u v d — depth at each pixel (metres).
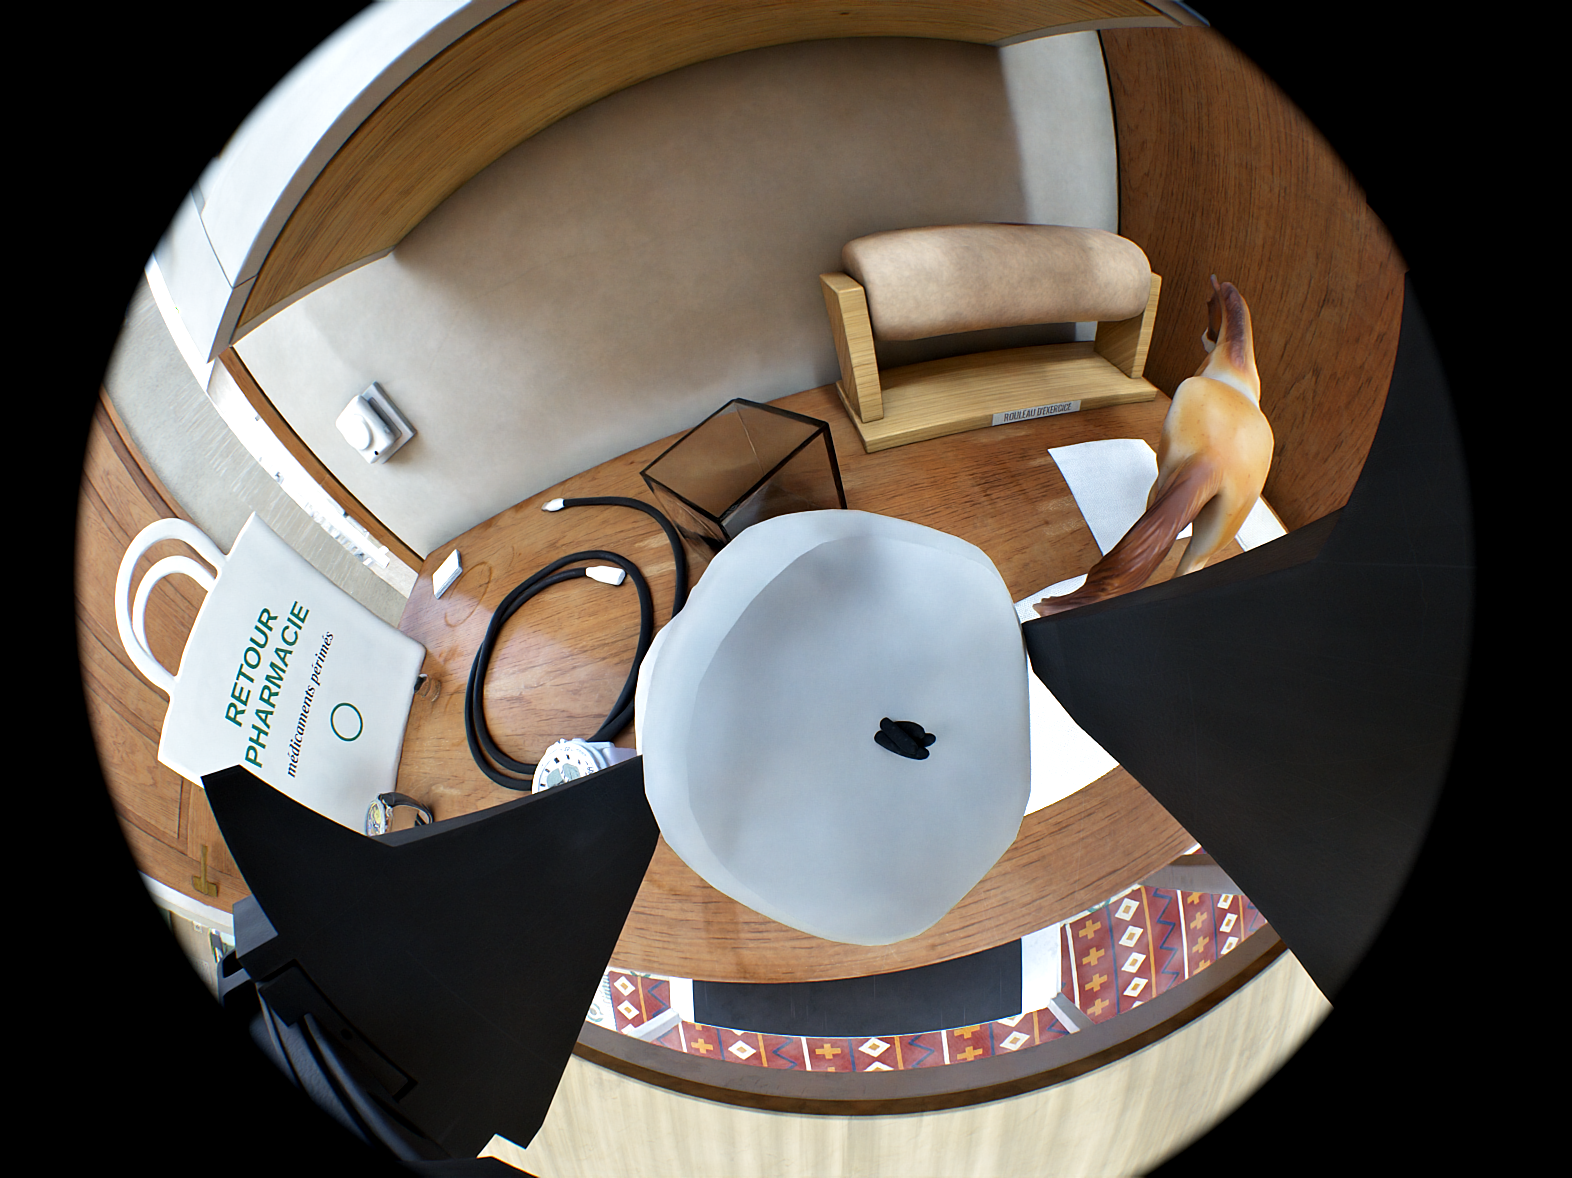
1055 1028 0.354
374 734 0.226
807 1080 0.080
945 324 0.217
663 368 0.331
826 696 0.053
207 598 0.078
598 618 0.268
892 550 0.063
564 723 0.226
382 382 0.249
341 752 0.184
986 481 0.243
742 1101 0.064
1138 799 0.116
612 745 0.158
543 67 0.056
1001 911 0.113
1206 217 0.096
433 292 0.207
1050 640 0.053
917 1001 0.404
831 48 0.108
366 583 0.895
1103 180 0.165
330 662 0.199
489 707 0.250
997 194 0.207
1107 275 0.167
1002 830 0.052
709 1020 0.447
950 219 0.233
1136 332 0.211
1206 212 0.093
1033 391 0.264
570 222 0.205
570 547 0.326
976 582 0.059
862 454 0.288
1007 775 0.056
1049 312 0.202
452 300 0.221
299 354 0.170
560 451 0.381
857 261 0.195
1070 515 0.210
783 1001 0.458
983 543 0.218
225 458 0.320
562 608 0.285
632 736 0.209
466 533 0.426
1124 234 0.199
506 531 0.386
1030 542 0.209
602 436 0.377
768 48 0.108
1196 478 0.079
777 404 0.361
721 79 0.129
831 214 0.233
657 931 0.142
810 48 0.108
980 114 0.144
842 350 0.262
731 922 0.140
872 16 0.065
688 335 0.310
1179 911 0.397
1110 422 0.242
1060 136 0.141
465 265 0.201
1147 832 0.105
